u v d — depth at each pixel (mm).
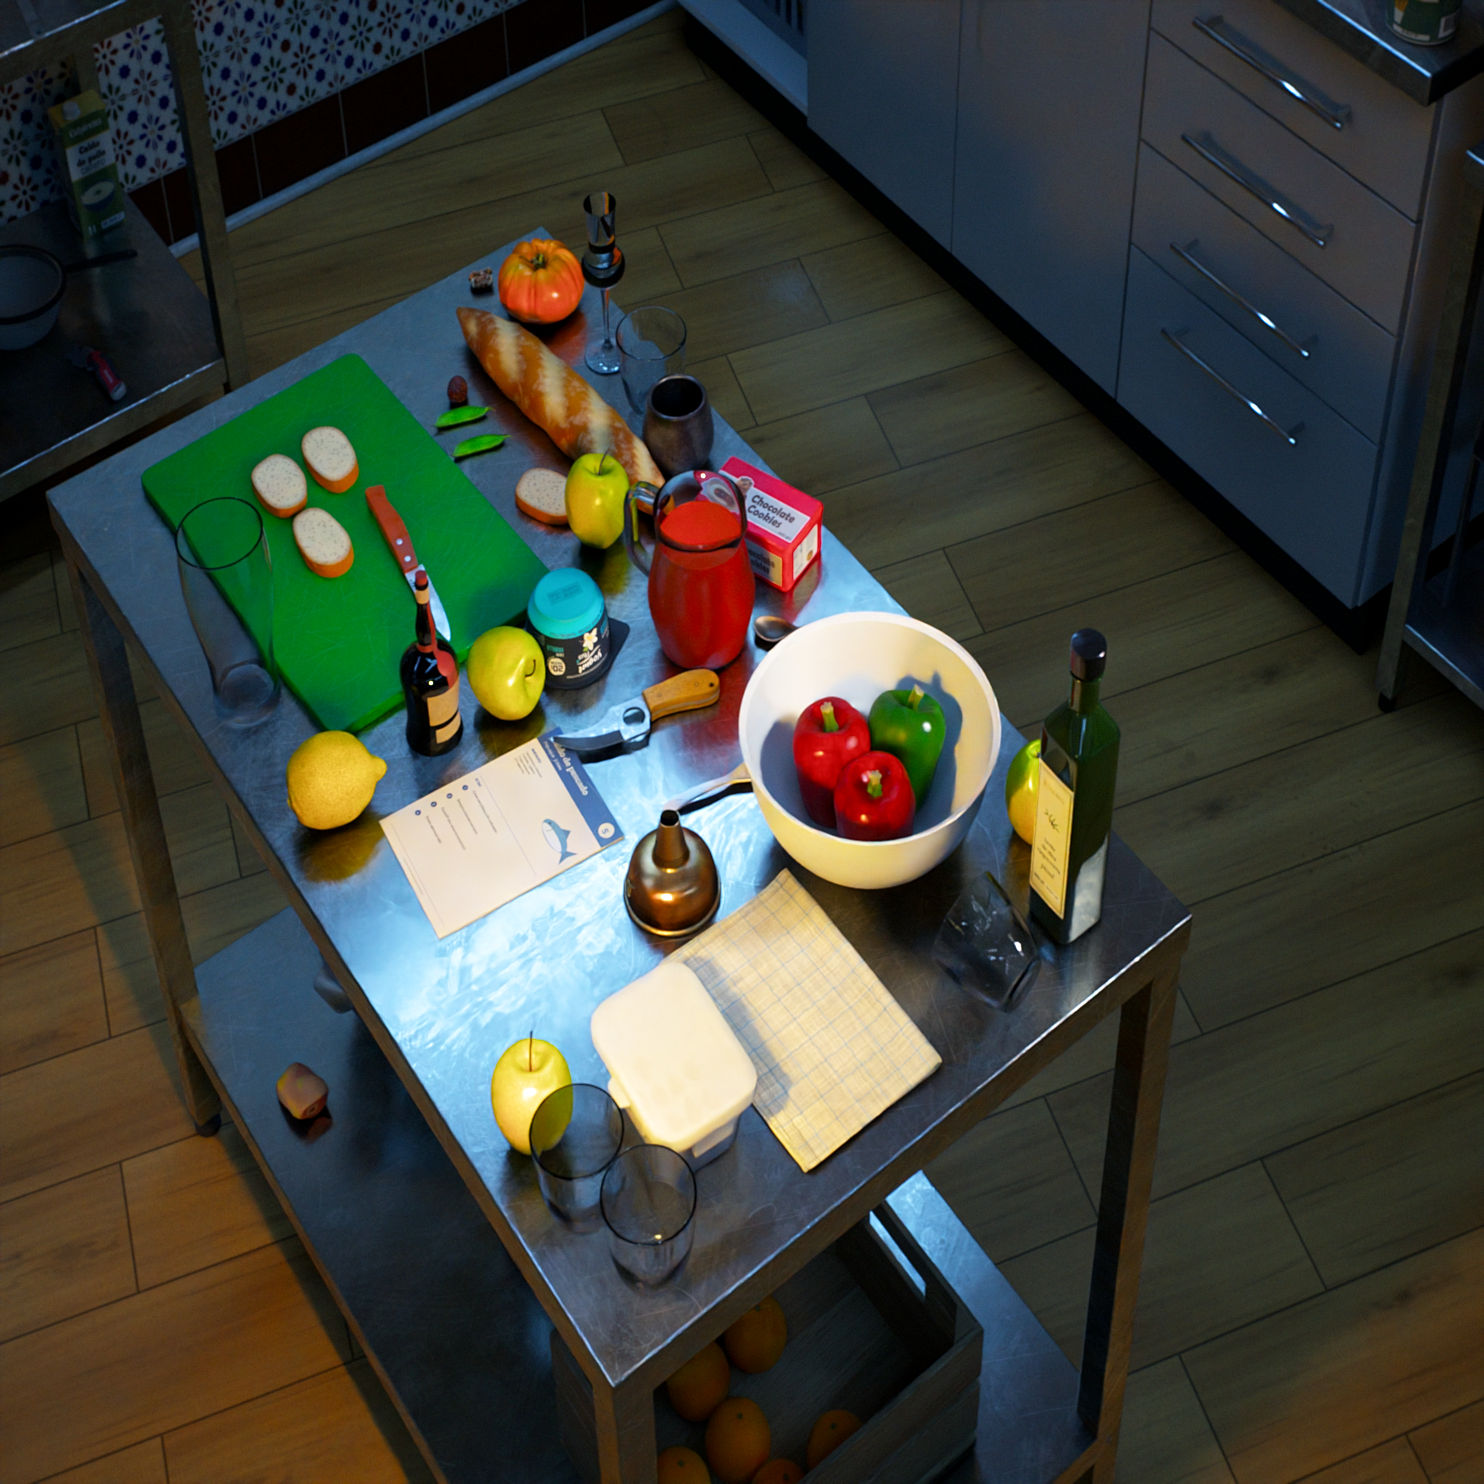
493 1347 2725
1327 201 3356
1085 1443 2633
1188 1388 2933
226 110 4411
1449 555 3875
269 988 3062
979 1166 3145
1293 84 3335
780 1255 1983
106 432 3844
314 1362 2982
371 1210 2845
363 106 4604
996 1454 2627
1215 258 3602
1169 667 3726
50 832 3556
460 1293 2770
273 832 2288
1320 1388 2929
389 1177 2874
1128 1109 2336
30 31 3450
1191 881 3448
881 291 4355
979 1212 3100
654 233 4484
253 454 2625
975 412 4130
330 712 2371
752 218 4508
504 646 2329
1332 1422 2900
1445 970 3336
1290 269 3469
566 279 2752
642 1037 2039
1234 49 3353
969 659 2250
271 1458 2900
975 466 4040
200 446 2636
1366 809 3529
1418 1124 3173
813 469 4044
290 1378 2968
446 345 2762
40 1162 3181
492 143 4685
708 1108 1989
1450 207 3263
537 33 4800
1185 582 3847
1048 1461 2620
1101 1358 2564
